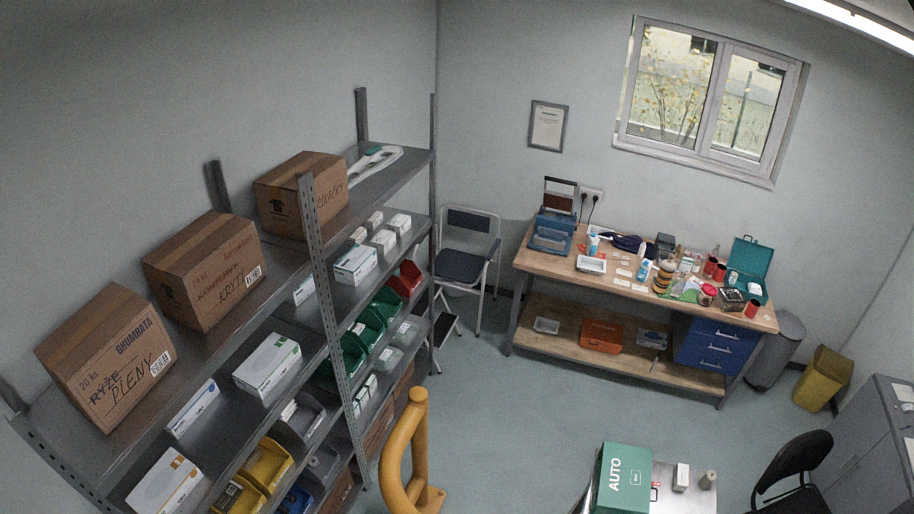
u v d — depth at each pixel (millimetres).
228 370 1469
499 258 3507
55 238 857
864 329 2505
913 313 1920
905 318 2002
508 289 3800
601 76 2560
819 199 2333
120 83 930
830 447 1693
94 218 971
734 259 2640
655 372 2919
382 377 2442
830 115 2024
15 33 584
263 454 1591
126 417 845
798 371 3060
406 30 2389
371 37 2076
